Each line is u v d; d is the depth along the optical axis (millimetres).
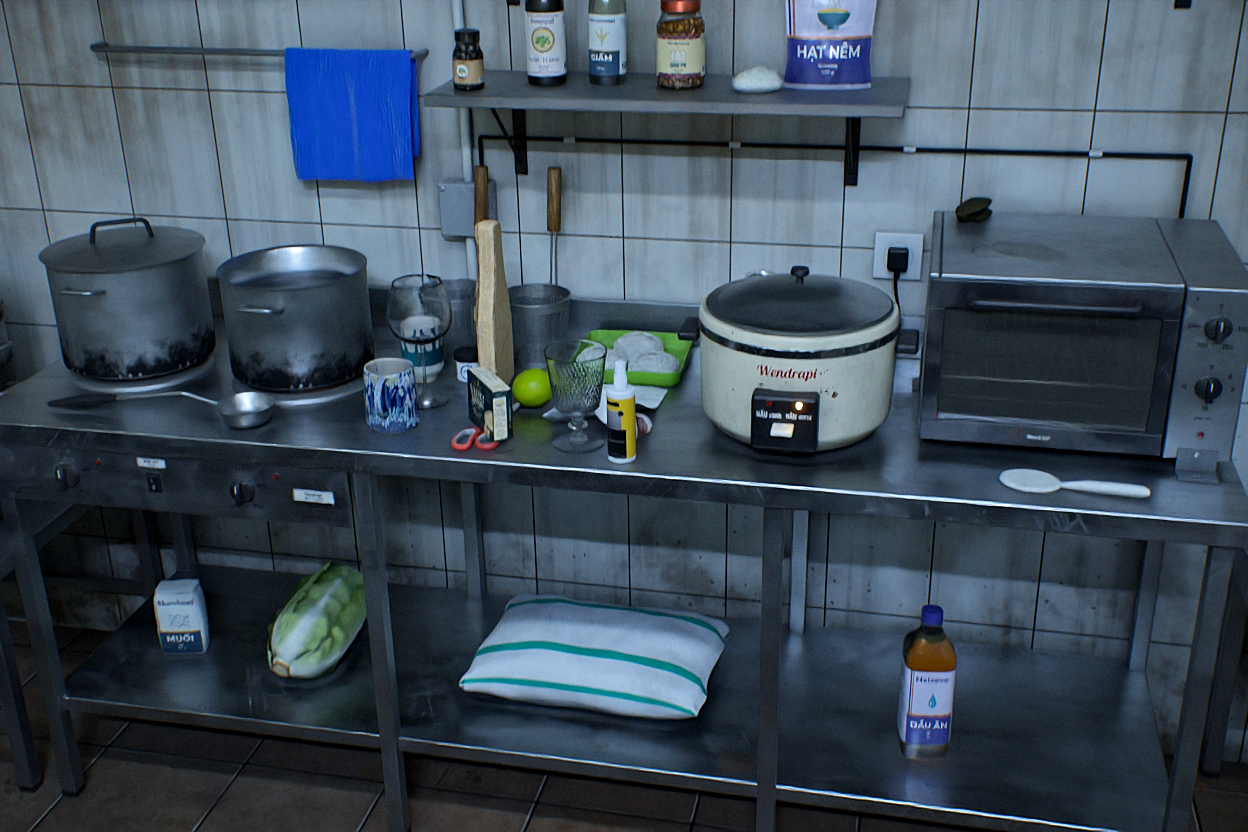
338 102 2519
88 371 2439
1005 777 2335
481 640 2750
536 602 2694
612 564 2850
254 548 3038
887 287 2491
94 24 2636
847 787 2318
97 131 2723
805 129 2413
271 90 2608
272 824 2596
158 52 2568
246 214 2721
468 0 2457
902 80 2316
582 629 2576
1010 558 2645
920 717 2344
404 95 2484
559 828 2567
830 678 2607
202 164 2700
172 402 2400
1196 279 2002
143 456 2314
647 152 2492
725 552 2779
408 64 2460
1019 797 2289
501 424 2184
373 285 2720
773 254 2514
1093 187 2345
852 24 2220
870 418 2126
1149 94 2269
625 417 2107
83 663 2708
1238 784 2651
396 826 2529
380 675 2401
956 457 2135
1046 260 2100
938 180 2397
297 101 2538
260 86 2609
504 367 2403
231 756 2785
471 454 2180
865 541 2700
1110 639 2665
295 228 2710
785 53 2370
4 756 2806
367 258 2700
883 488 2043
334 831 2573
